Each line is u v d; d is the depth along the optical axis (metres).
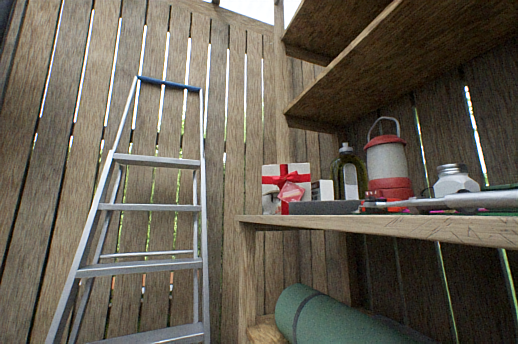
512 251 0.492
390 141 0.512
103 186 0.810
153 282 1.014
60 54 1.057
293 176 0.592
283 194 0.597
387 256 0.768
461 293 0.571
